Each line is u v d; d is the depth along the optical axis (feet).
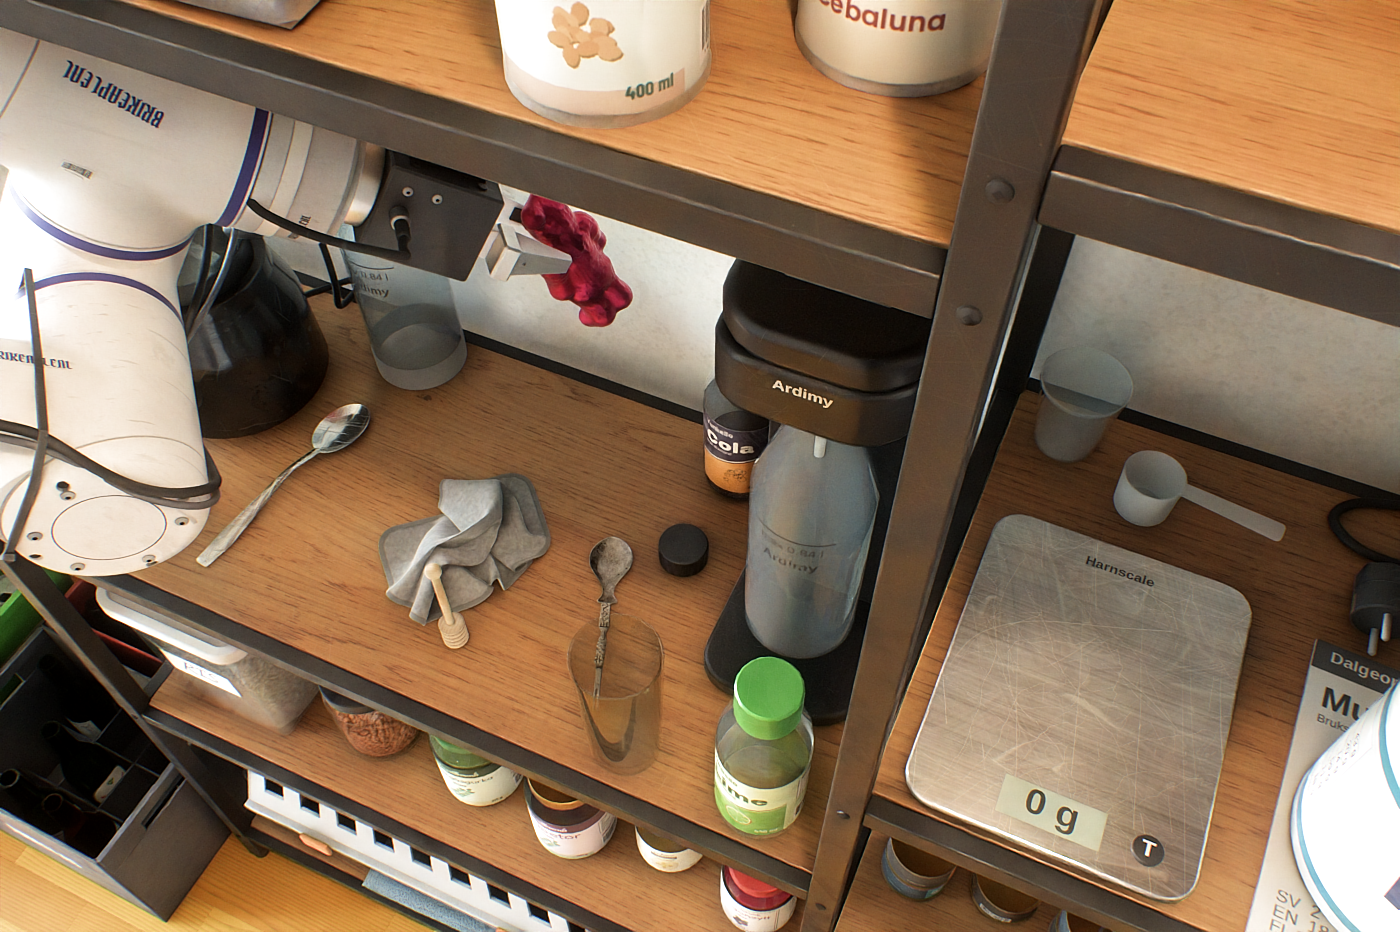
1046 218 1.132
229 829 5.755
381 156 2.374
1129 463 2.858
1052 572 2.611
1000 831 2.276
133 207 2.180
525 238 2.552
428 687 3.157
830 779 3.013
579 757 3.045
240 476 3.554
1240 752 2.433
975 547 2.718
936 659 2.553
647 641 3.238
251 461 3.586
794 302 2.087
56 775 5.936
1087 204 1.102
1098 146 1.110
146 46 1.497
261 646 3.227
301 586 3.335
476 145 1.383
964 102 1.409
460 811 4.241
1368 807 2.022
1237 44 1.203
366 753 4.295
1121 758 2.362
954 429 1.397
